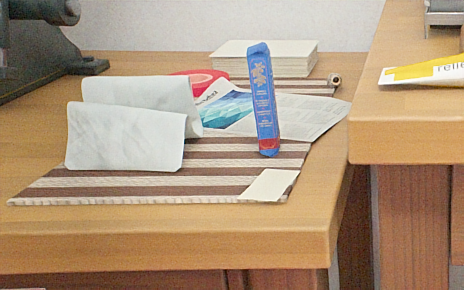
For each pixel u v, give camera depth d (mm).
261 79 570
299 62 880
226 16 1037
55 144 656
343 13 1028
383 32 716
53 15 740
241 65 884
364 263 1125
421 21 774
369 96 488
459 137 446
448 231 516
